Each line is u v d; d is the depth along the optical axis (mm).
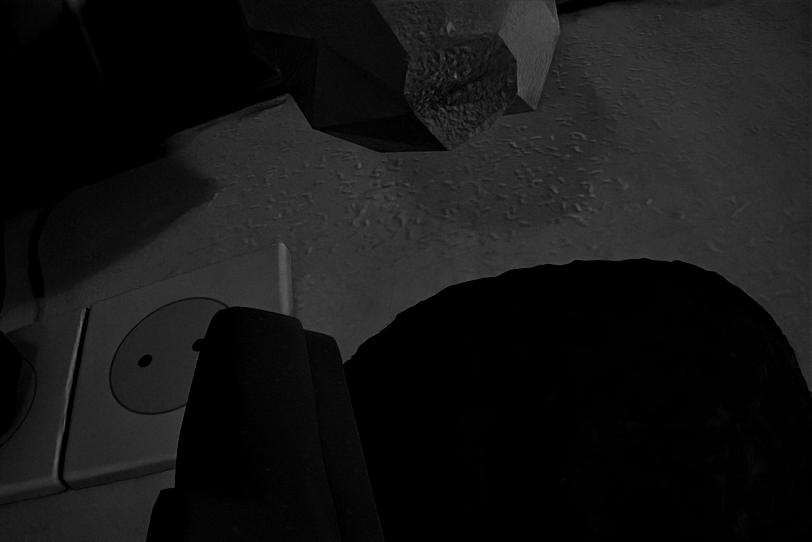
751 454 55
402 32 173
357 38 183
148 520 210
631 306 64
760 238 226
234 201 316
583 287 68
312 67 195
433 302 73
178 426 222
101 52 301
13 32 269
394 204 286
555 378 58
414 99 180
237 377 54
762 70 291
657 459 54
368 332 243
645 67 311
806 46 297
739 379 57
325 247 278
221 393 53
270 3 205
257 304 252
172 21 319
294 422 51
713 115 277
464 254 257
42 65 282
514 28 173
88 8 291
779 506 55
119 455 219
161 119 351
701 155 262
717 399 56
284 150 334
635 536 53
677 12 341
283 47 204
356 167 309
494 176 283
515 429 57
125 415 231
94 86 302
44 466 223
